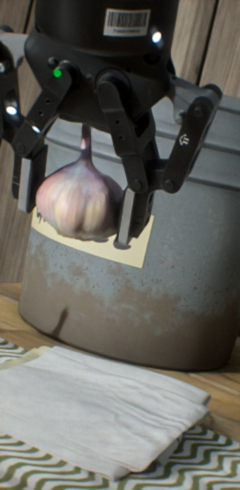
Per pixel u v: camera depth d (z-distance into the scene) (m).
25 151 0.584
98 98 0.541
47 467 0.614
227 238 0.888
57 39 0.513
